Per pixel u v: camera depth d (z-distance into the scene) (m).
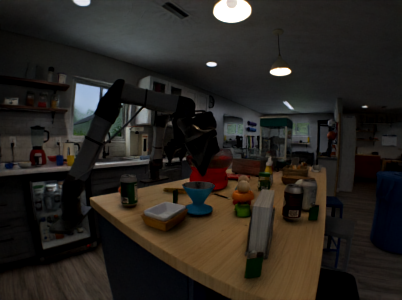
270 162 1.021
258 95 4.336
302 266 0.318
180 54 2.271
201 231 0.495
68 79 1.790
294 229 0.492
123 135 2.617
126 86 0.502
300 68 2.468
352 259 1.377
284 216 0.560
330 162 3.184
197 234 0.477
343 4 1.026
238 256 0.373
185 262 0.349
